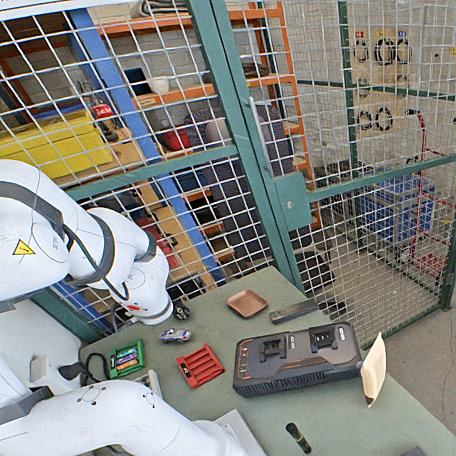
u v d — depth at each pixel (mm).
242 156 725
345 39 1398
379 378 536
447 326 1972
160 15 1301
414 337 1915
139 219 989
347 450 547
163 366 687
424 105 2903
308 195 920
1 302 257
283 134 1332
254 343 653
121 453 350
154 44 1565
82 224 311
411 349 1851
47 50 1310
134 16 1304
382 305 2122
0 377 272
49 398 294
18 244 218
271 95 2145
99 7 1313
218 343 729
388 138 3029
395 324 1995
